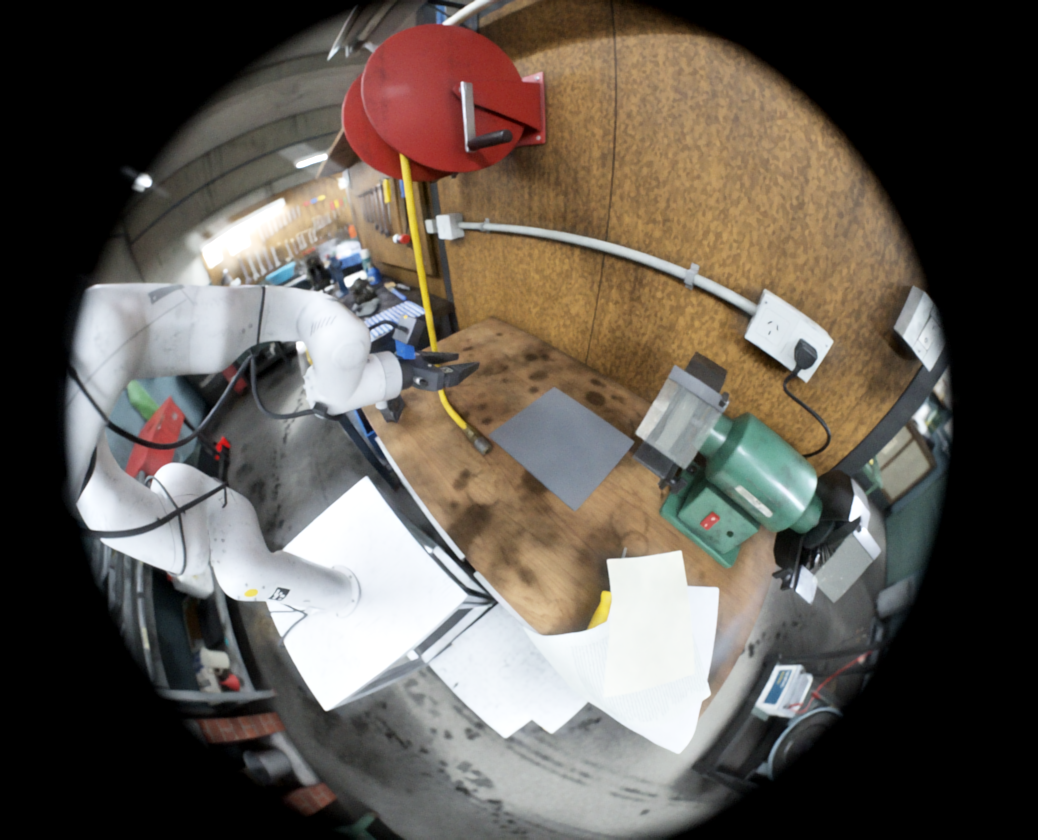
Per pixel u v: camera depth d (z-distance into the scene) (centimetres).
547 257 51.9
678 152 18.8
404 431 51.1
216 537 17.7
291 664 65.2
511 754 49.5
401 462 46.3
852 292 10.2
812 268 14.4
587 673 22.9
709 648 21.5
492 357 65.9
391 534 50.5
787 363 22.4
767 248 18.8
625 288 43.0
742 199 17.1
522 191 43.6
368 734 49.3
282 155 117.0
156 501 8.9
